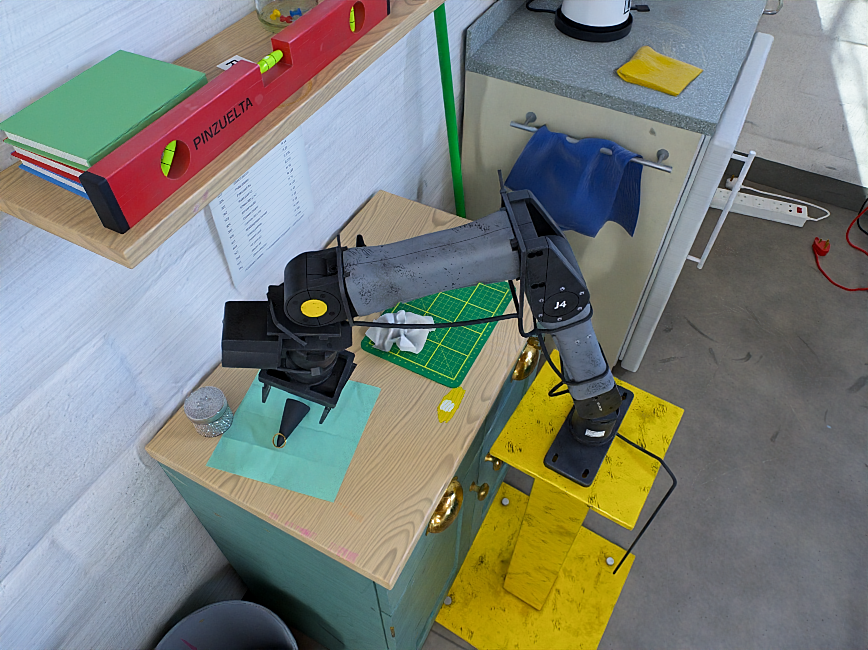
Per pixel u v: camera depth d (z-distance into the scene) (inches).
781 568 61.67
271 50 27.93
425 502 32.69
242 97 22.92
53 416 28.75
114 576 37.51
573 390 32.29
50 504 30.56
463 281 24.67
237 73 22.69
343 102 41.08
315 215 43.09
